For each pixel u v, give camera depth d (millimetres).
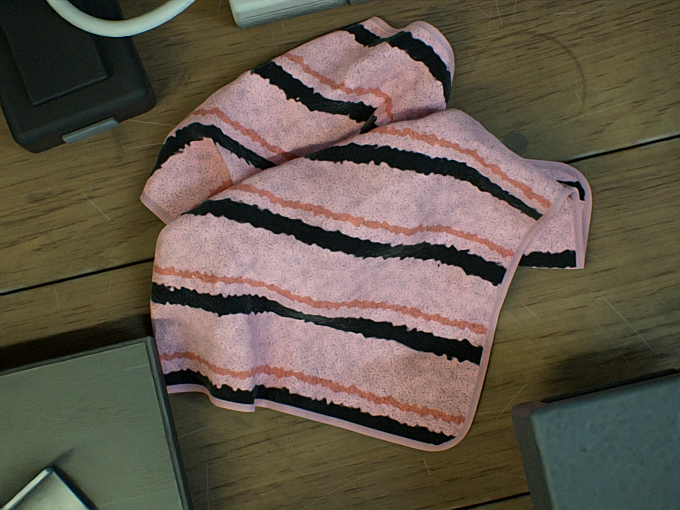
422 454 915
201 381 910
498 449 915
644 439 794
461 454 915
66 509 868
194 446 916
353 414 914
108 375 879
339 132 921
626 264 921
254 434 916
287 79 910
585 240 920
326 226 880
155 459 876
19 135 882
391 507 914
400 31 905
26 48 876
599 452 793
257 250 876
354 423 914
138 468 876
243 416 917
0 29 885
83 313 921
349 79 903
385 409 914
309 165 898
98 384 878
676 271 921
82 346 920
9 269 923
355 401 915
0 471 876
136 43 930
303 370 904
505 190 886
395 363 915
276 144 920
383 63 904
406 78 914
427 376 914
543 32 929
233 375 887
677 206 923
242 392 888
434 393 914
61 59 876
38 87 875
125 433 877
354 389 915
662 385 795
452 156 884
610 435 794
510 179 879
